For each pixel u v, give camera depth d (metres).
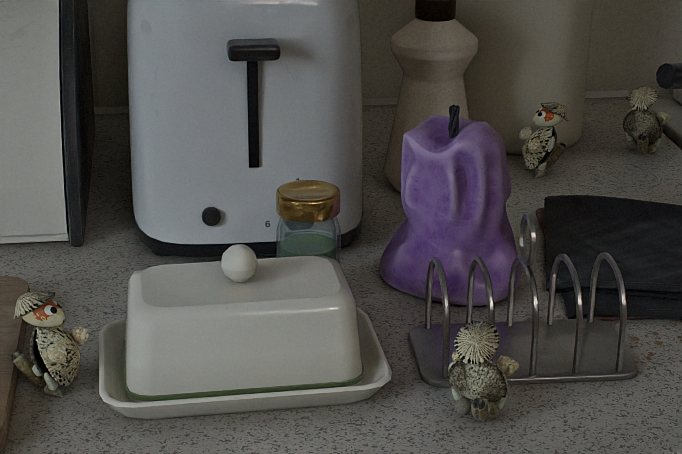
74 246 0.977
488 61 1.138
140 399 0.757
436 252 0.888
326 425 0.754
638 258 0.946
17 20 0.984
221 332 0.752
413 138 0.876
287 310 0.757
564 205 1.021
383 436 0.744
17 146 0.959
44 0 0.998
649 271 0.926
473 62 1.149
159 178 0.930
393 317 0.878
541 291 0.916
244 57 0.870
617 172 1.129
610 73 1.319
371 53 1.280
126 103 1.267
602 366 0.811
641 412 0.769
